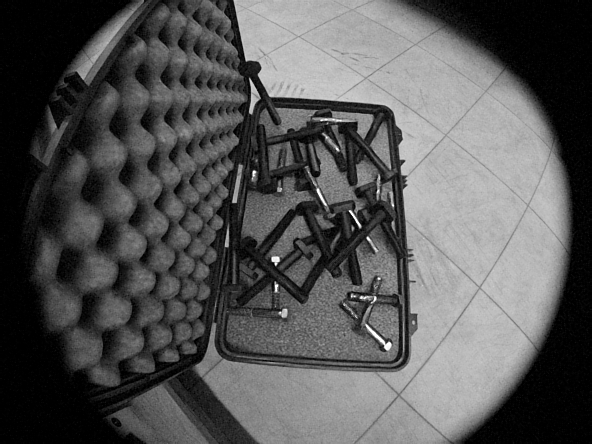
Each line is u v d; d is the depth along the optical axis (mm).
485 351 463
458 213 568
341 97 687
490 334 474
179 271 269
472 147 635
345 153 471
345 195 441
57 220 122
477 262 528
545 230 553
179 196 267
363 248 408
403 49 771
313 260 401
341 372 456
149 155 189
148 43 177
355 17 834
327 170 458
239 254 373
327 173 456
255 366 460
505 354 458
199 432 282
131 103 164
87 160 127
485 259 530
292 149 458
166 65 195
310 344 359
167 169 227
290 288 327
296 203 435
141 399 293
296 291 324
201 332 322
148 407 290
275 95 689
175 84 228
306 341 360
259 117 499
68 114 107
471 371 450
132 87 164
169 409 291
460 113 676
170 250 233
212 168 345
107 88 137
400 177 428
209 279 358
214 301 355
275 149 473
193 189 280
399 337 361
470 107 686
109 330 167
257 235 415
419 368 456
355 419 426
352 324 368
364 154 457
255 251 372
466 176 603
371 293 367
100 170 149
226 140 390
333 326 367
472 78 734
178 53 215
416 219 563
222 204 395
